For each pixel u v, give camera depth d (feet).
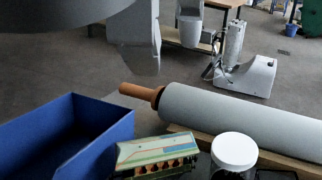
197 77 9.080
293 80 10.561
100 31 11.622
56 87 6.818
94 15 0.197
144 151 1.398
